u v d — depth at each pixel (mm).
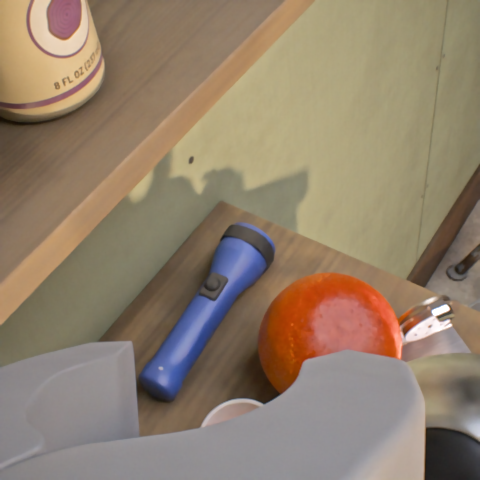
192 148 672
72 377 156
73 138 344
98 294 635
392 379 151
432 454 308
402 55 1041
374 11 899
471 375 331
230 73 375
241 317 659
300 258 693
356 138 1014
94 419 164
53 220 312
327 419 123
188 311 628
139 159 337
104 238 611
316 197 973
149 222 659
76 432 158
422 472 140
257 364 627
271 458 111
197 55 373
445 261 1778
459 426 309
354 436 117
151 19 398
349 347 523
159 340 654
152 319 669
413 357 613
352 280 557
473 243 1803
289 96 795
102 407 167
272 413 126
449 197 1641
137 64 374
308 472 107
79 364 159
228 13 393
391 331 539
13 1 302
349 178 1051
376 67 975
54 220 312
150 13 402
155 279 698
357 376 151
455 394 321
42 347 597
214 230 728
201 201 723
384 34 955
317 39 799
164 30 390
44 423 143
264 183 826
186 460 111
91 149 337
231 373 624
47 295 577
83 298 619
